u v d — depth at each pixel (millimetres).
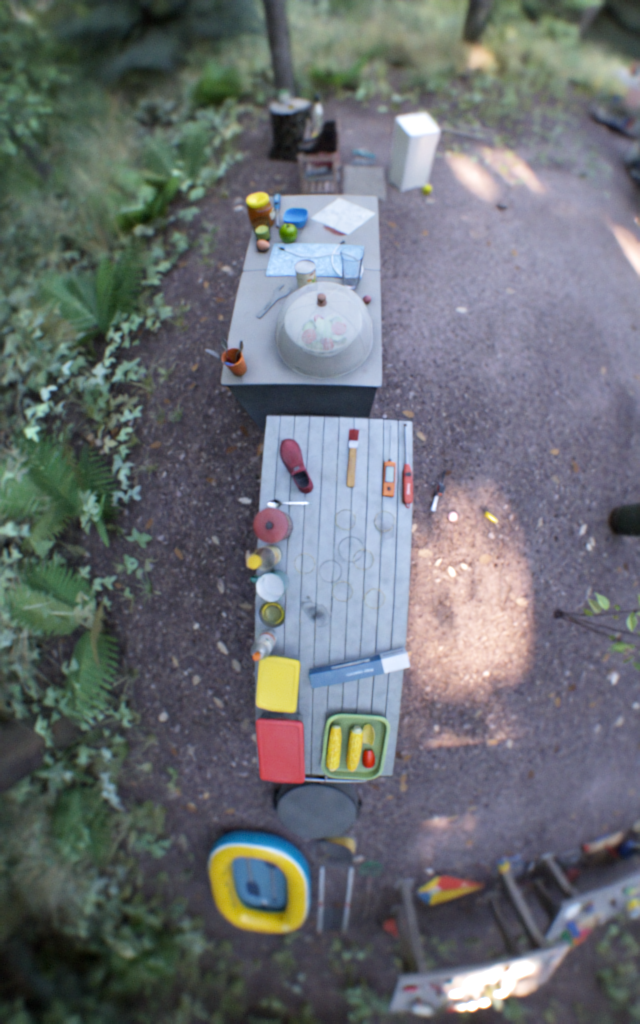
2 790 827
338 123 1637
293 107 1604
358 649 869
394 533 902
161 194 1610
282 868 1293
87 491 1481
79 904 933
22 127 578
